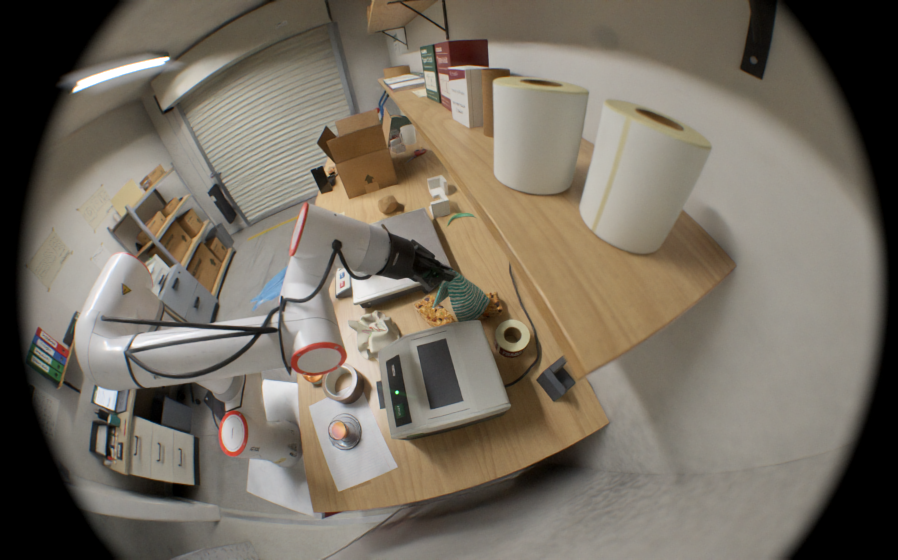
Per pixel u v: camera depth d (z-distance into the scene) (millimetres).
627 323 135
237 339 227
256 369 244
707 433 192
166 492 674
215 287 2035
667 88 153
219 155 1984
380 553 374
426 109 474
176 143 1553
